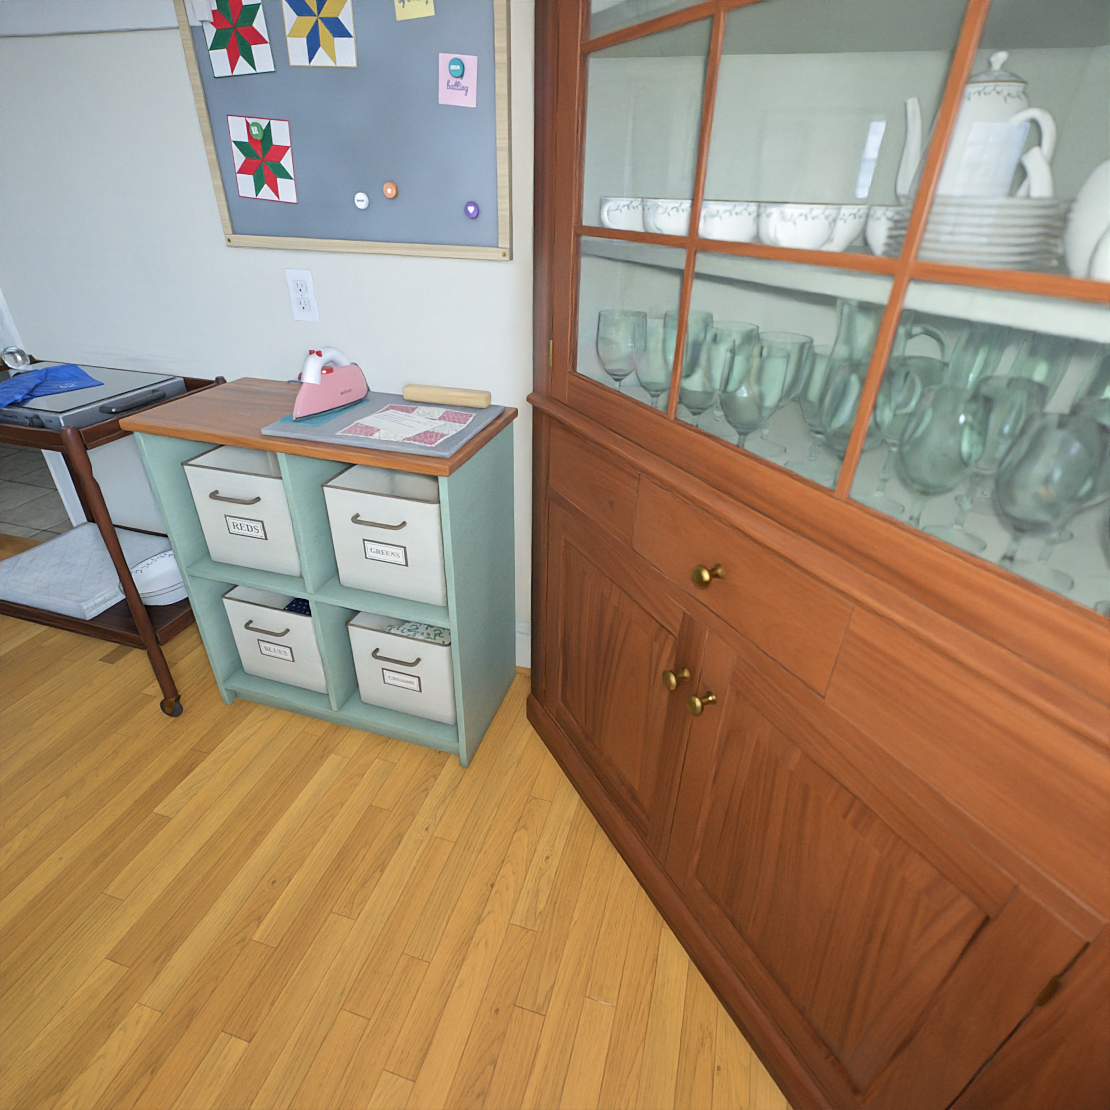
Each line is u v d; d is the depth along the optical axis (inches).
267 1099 37.87
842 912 31.28
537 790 57.94
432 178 49.05
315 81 48.07
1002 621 21.18
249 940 45.84
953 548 22.26
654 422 35.81
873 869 28.83
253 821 54.41
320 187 51.89
